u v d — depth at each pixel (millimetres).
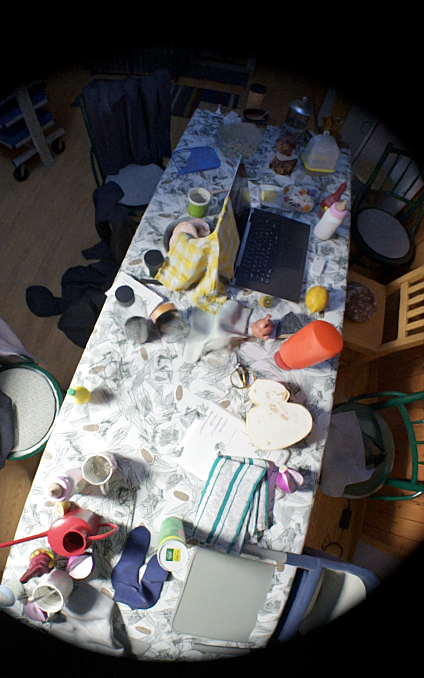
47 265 1779
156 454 768
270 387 784
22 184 1986
